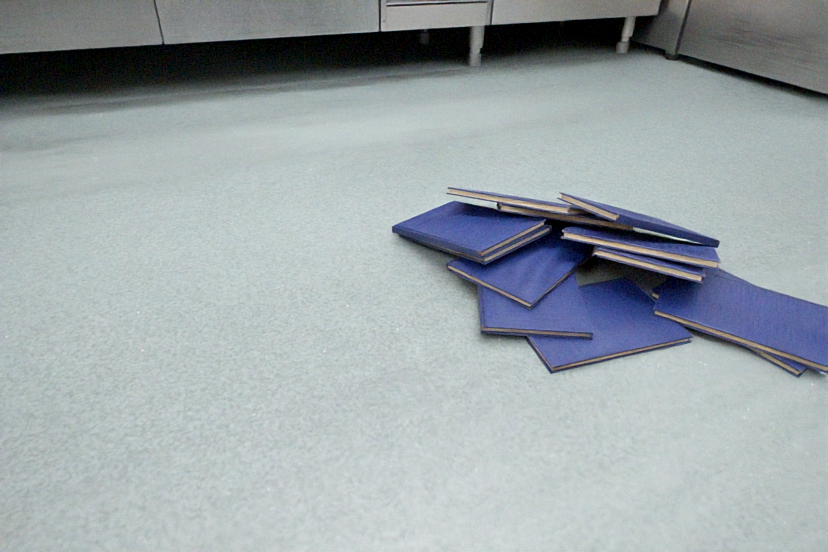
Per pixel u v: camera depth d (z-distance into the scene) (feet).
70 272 2.436
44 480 1.572
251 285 2.395
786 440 1.772
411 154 3.705
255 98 4.641
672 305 2.245
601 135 4.131
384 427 1.767
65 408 1.793
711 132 4.263
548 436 1.757
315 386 1.908
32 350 2.015
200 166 3.436
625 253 2.269
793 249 2.795
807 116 4.682
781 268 2.640
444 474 1.628
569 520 1.517
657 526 1.510
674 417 1.839
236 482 1.585
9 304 2.235
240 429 1.743
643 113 4.615
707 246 2.499
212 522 1.481
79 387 1.871
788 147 4.036
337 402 1.850
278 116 4.273
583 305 2.226
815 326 2.157
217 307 2.259
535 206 2.475
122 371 1.940
